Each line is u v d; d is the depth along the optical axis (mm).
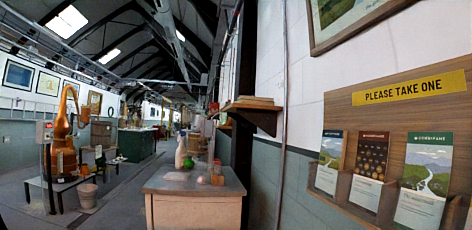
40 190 1460
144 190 747
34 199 1223
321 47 599
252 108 929
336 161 463
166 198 782
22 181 1438
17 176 1486
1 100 1377
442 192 177
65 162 1522
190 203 806
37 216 996
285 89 895
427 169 218
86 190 1675
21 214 886
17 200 1033
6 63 1399
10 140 1550
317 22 638
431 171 209
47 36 2269
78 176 1733
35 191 1383
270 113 1008
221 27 2575
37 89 2171
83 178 1777
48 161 1225
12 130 1604
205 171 1185
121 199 2014
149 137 4905
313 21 667
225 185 930
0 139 1337
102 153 2430
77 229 1112
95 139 2495
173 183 874
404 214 235
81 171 1855
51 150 1415
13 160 1572
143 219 1665
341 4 493
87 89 3992
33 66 2016
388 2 308
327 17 574
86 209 1489
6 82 1447
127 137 4030
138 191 2410
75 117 3454
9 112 1546
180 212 789
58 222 1078
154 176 941
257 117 988
